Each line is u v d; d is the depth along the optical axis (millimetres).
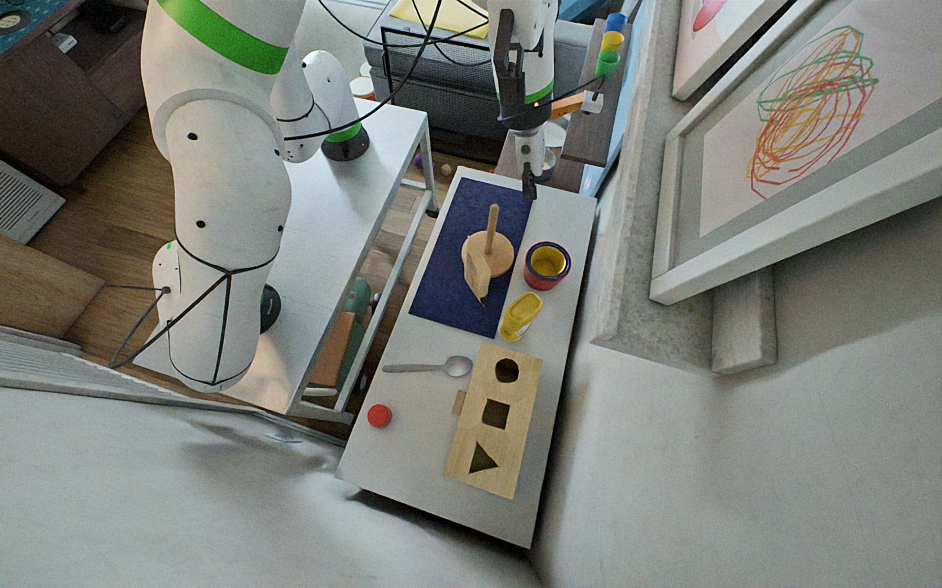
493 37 354
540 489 594
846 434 163
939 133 130
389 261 1613
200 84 329
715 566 215
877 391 155
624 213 287
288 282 883
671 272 256
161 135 345
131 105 1822
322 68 832
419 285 742
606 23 930
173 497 379
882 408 152
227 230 337
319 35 2273
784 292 222
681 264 260
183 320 469
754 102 245
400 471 606
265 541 351
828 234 169
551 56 551
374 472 606
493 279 746
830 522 159
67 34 1746
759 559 188
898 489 139
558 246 711
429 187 1417
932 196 138
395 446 622
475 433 528
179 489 406
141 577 240
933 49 148
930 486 130
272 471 613
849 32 191
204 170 301
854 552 147
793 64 222
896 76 159
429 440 625
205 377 554
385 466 609
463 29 1550
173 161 321
